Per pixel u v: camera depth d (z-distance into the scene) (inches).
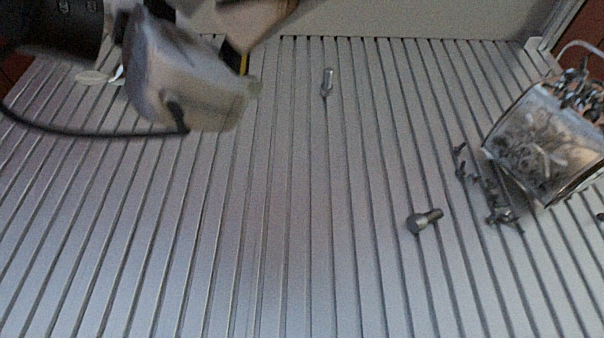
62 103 29.38
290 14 7.38
